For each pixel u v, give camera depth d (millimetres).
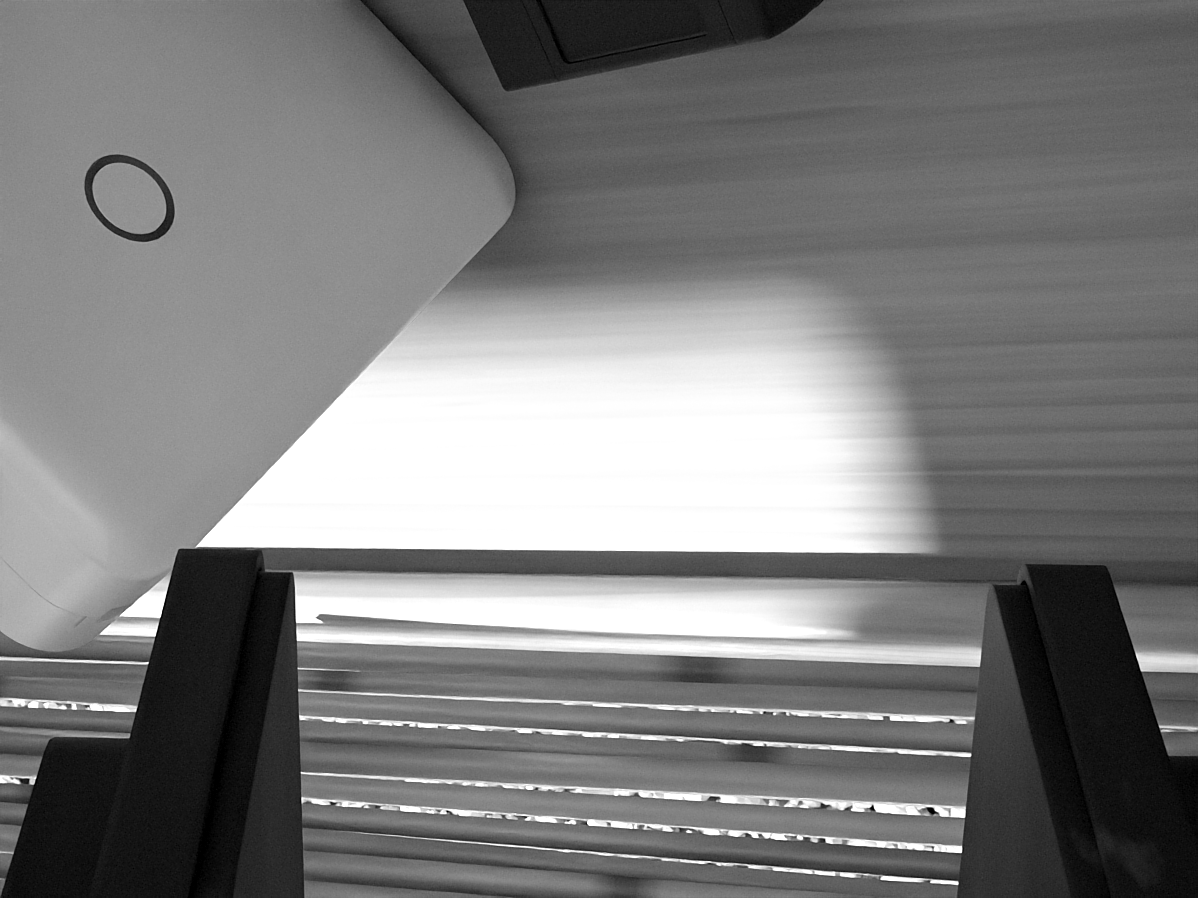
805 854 395
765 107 404
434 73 428
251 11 407
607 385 447
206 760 158
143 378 368
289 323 386
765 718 424
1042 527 423
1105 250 391
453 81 427
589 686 448
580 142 423
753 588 444
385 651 476
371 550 495
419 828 432
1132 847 152
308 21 413
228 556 178
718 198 417
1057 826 156
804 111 401
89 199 376
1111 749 161
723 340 431
